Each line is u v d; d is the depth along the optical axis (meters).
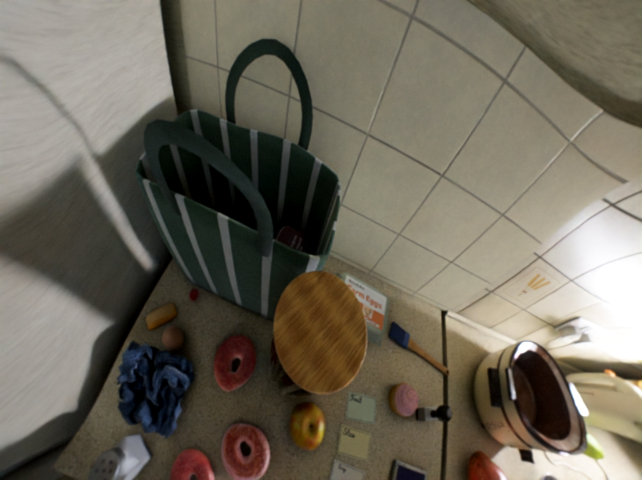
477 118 0.274
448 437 0.425
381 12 0.238
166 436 0.300
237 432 0.337
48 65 0.158
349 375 0.190
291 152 0.371
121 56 0.232
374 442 0.397
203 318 0.439
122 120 0.274
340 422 0.405
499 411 0.392
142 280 0.425
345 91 0.317
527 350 0.457
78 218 0.235
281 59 0.295
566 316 0.448
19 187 0.161
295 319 0.205
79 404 0.278
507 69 0.220
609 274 0.327
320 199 0.426
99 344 0.315
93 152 0.237
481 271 0.458
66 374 0.247
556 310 0.447
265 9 0.272
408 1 0.220
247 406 0.380
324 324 0.210
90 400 0.300
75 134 0.201
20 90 0.148
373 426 0.414
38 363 0.210
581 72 0.190
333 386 0.182
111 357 0.354
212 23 0.300
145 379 0.316
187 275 0.439
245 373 0.390
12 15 0.139
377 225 0.476
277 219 0.514
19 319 0.185
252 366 0.401
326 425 0.397
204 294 0.465
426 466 0.385
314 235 0.510
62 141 0.187
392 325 0.534
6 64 0.141
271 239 0.248
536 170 0.278
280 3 0.262
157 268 0.472
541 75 0.205
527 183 0.297
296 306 0.212
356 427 0.406
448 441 0.420
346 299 0.229
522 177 0.296
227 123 0.359
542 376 0.456
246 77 0.349
